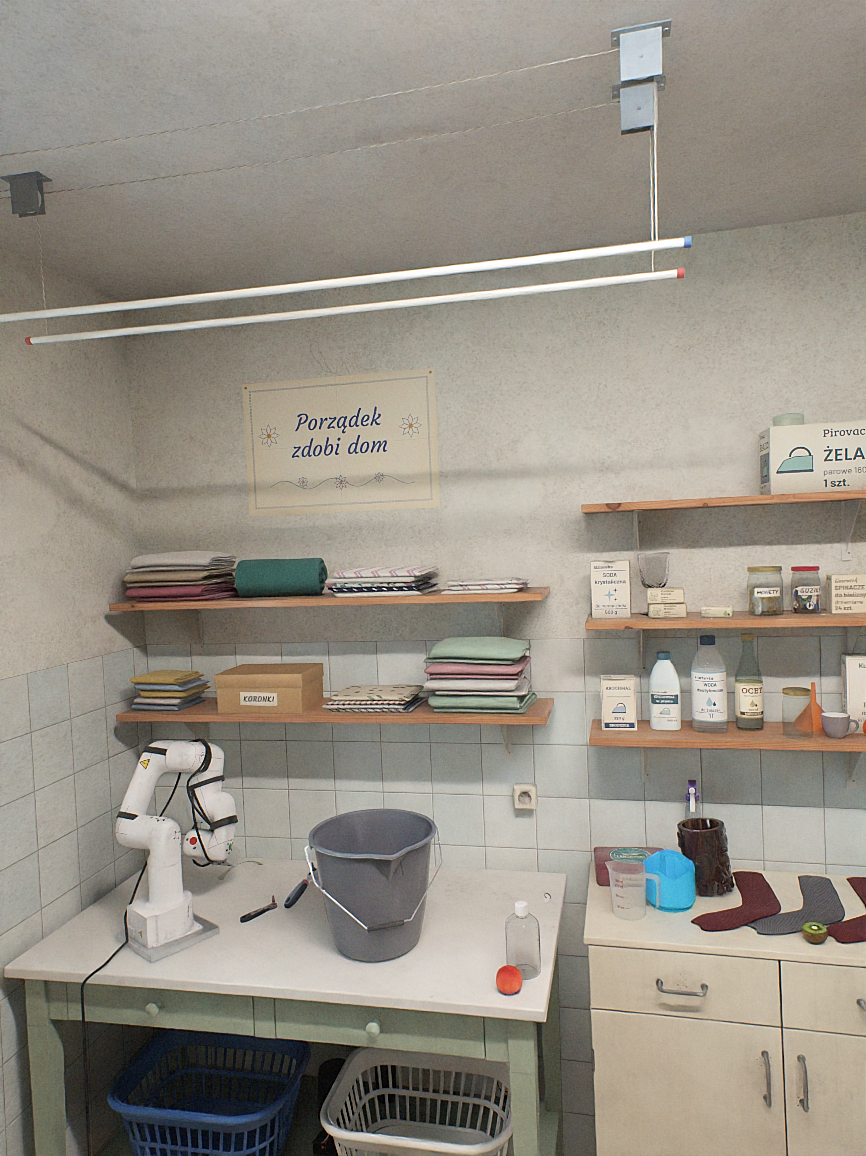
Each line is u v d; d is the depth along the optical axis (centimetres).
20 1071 207.0
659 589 210.2
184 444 255.5
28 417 214.6
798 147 171.9
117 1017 196.1
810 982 180.1
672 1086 188.2
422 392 237.5
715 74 142.8
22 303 214.2
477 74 138.9
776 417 204.0
